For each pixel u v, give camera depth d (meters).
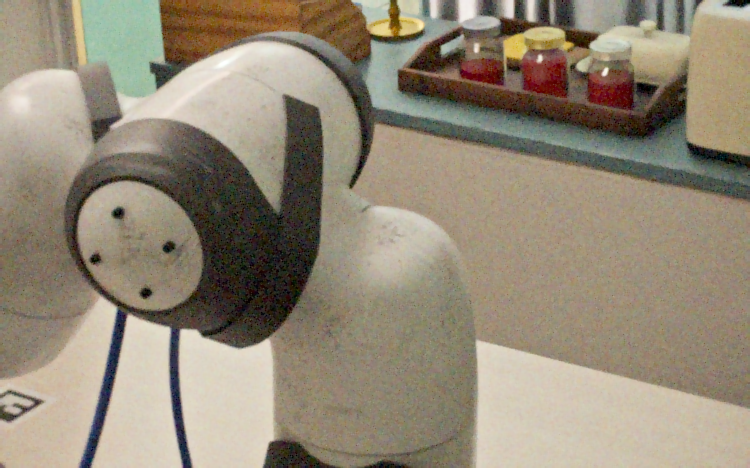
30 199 1.011
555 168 2.619
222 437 2.081
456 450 1.014
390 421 0.985
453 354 0.992
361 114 1.049
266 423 2.104
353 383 0.978
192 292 0.931
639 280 2.604
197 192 0.914
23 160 1.006
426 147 2.739
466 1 3.126
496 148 2.663
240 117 0.958
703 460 1.989
